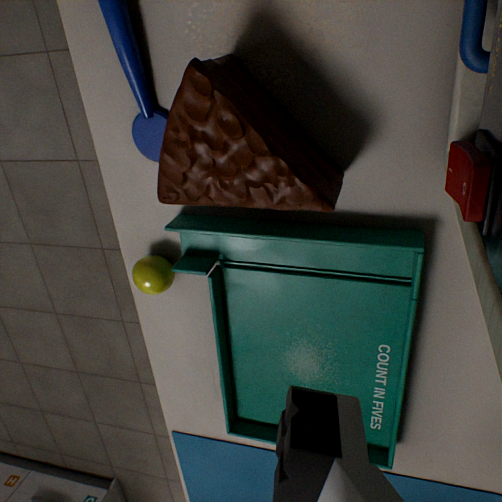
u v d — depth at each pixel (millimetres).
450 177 148
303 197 231
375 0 237
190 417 455
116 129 320
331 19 247
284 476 83
